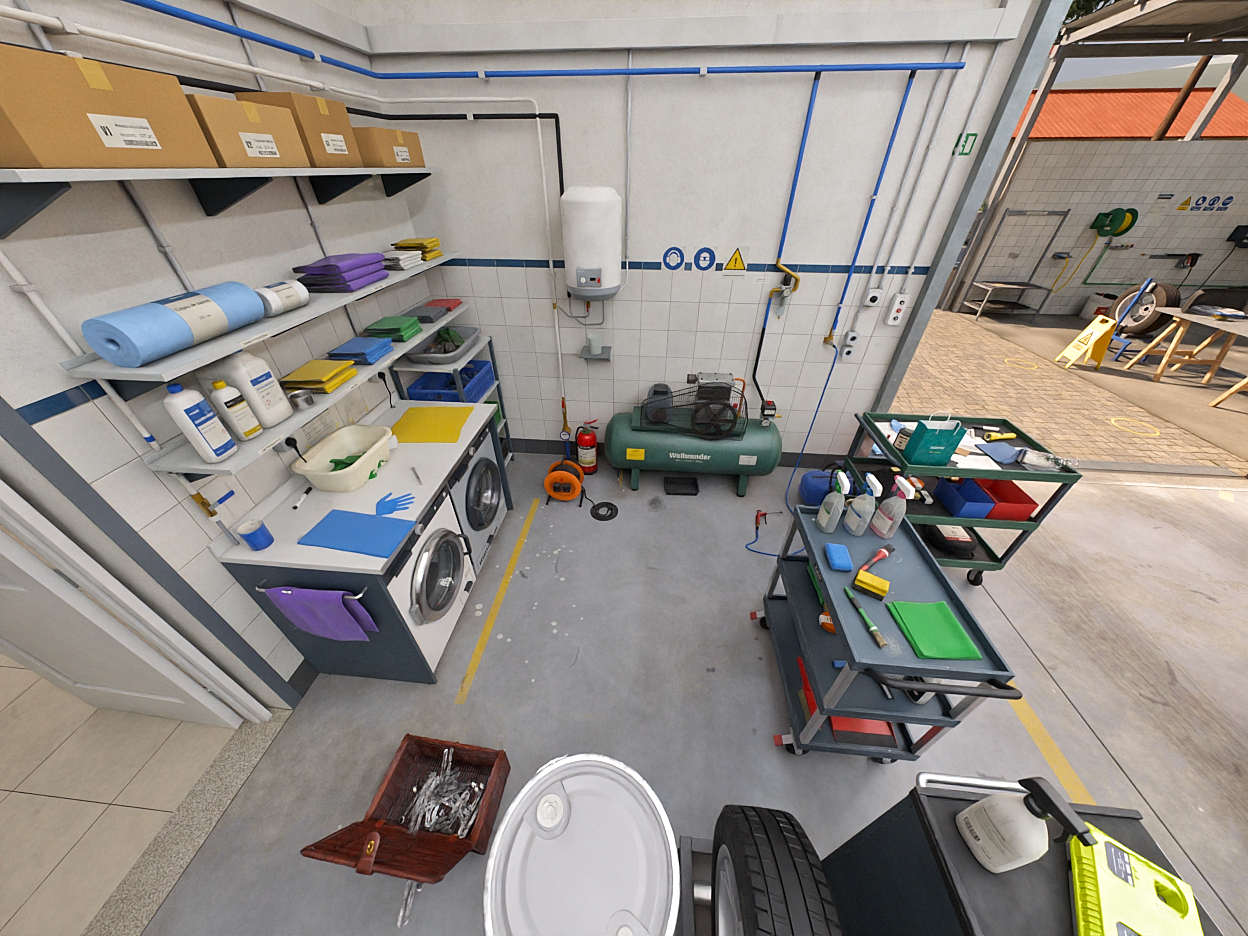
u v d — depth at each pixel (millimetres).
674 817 1608
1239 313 4423
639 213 2491
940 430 1924
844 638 1310
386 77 2169
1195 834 1567
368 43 2096
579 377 3176
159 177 1039
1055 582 2516
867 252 2500
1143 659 2123
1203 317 4476
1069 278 6613
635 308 2827
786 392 3090
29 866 1496
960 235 2342
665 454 2974
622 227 2544
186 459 1299
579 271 2367
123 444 1253
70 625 1422
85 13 1122
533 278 2773
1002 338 6110
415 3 2046
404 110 2302
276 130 1373
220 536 1540
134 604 1365
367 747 1803
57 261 1095
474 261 2743
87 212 1147
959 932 765
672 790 1678
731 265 2610
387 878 1471
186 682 1635
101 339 1056
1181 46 5193
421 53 2133
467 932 1367
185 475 1403
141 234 1269
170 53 1262
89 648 1529
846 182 2308
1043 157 5896
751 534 2846
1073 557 2677
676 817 1608
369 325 2166
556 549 2735
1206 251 6367
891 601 1446
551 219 2554
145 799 1655
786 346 2885
